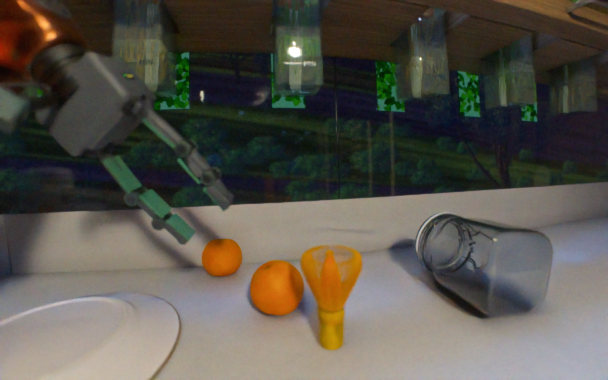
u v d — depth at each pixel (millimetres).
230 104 457
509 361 192
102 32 336
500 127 584
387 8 323
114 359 192
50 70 190
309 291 357
